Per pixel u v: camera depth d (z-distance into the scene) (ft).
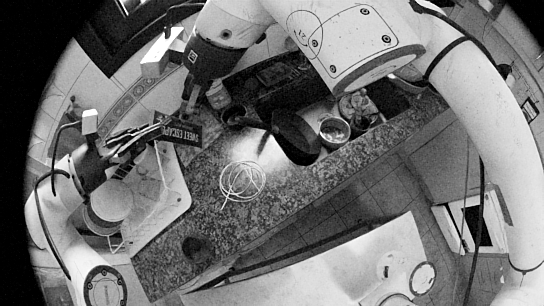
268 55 1.760
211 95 1.551
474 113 0.286
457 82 0.277
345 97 2.515
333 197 4.502
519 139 0.183
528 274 0.184
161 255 1.456
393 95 2.109
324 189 1.636
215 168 1.657
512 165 0.229
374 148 1.734
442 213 3.780
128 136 0.522
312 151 2.266
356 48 0.217
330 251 2.066
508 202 0.281
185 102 0.554
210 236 1.524
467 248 3.329
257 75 1.840
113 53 0.462
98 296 0.226
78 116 0.486
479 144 0.332
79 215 2.060
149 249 1.459
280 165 1.673
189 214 1.558
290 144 1.847
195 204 1.580
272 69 1.785
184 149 1.678
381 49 0.201
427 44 0.269
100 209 0.953
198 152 1.674
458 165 2.724
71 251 0.208
